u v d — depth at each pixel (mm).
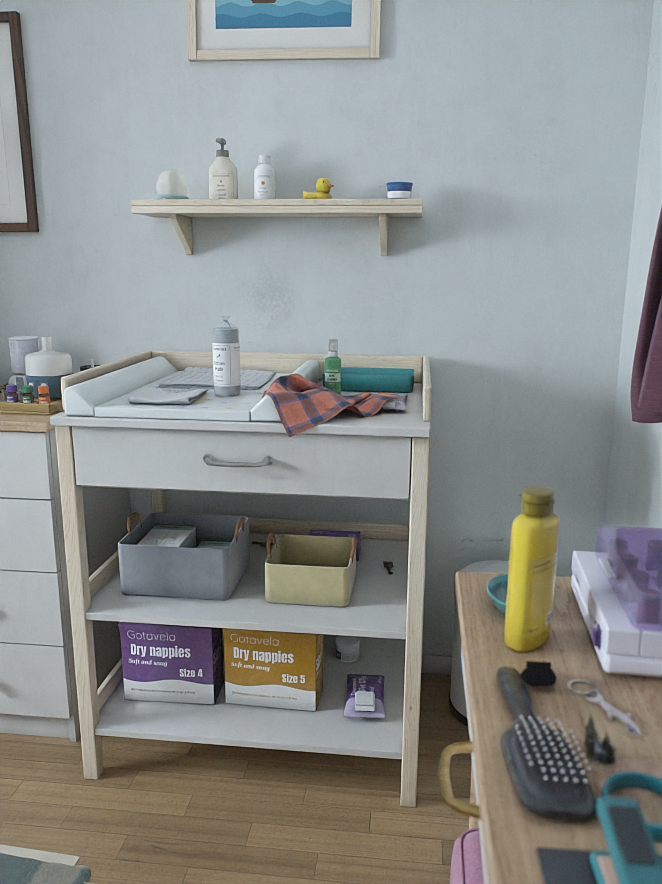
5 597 1836
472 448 2107
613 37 1828
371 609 1719
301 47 1905
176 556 1743
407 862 1554
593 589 954
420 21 1869
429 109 1914
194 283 2089
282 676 1815
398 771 1833
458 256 1990
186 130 1996
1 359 2209
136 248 2085
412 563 1571
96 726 1772
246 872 1526
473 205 1956
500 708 803
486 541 2166
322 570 1709
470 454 2112
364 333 2067
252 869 1533
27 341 2056
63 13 1963
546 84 1869
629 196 1907
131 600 1757
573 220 1936
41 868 1526
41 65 2000
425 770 1837
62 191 2072
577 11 1824
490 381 2057
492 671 876
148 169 2031
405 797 1705
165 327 2128
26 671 1879
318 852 1579
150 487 1602
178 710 1838
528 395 2054
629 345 1910
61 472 1615
